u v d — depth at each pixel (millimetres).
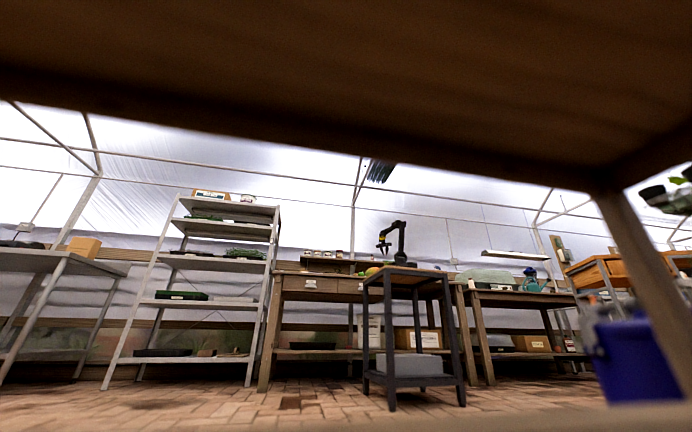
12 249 1731
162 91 484
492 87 469
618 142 594
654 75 444
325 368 2498
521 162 647
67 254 1789
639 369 599
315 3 354
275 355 2315
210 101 503
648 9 356
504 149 620
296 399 1541
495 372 2850
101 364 2107
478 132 570
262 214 2702
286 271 2056
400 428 287
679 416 347
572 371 2895
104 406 1336
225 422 1108
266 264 2305
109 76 457
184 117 479
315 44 404
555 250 3111
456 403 1487
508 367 2908
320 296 2191
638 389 596
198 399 1502
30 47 413
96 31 390
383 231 2235
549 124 547
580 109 511
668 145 568
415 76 451
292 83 466
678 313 527
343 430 279
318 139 529
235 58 425
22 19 376
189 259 2192
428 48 407
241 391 1754
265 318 2499
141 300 1977
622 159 649
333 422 305
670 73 441
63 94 444
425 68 437
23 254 1746
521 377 2598
